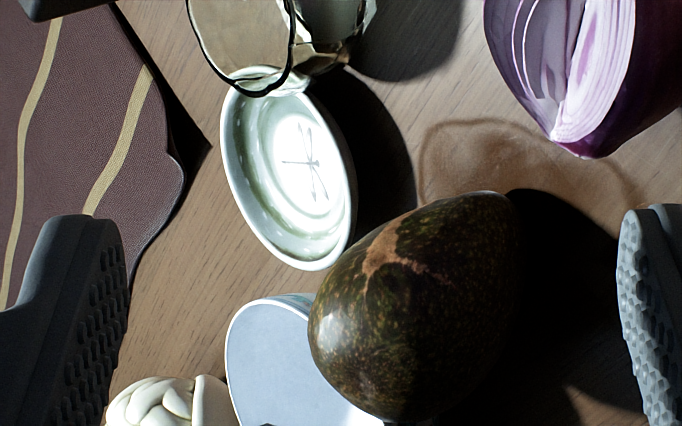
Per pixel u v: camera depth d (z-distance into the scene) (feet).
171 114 2.103
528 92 1.195
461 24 1.465
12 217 2.888
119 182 2.334
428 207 1.458
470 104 1.503
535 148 1.440
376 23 1.590
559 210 1.441
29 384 0.453
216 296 2.201
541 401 1.588
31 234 2.821
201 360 2.342
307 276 1.935
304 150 1.771
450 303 1.357
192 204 2.153
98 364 0.525
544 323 1.533
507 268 1.406
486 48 1.446
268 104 1.792
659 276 0.502
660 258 0.513
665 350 0.486
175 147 2.060
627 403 1.460
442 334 1.352
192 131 2.065
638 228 0.537
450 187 1.585
